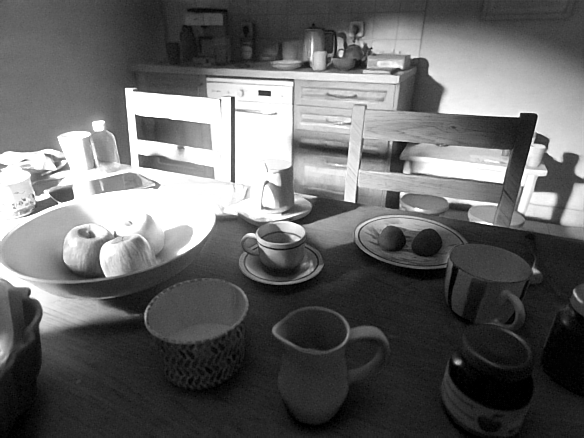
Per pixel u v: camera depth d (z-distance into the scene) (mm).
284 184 769
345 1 2499
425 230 700
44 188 987
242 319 426
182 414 406
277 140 2443
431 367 462
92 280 464
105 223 700
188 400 421
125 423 397
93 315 547
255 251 641
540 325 528
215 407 413
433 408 412
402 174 1036
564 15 2089
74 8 2423
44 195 945
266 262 611
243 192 957
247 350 486
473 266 581
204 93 2538
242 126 2506
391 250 682
